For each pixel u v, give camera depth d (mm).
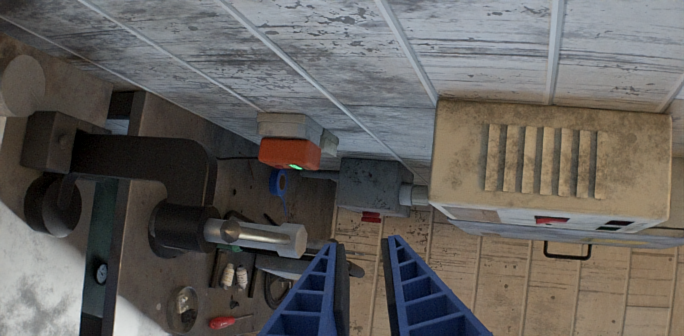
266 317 1307
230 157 1056
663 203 615
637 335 1405
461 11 459
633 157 635
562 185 653
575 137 661
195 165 552
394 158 1203
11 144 568
